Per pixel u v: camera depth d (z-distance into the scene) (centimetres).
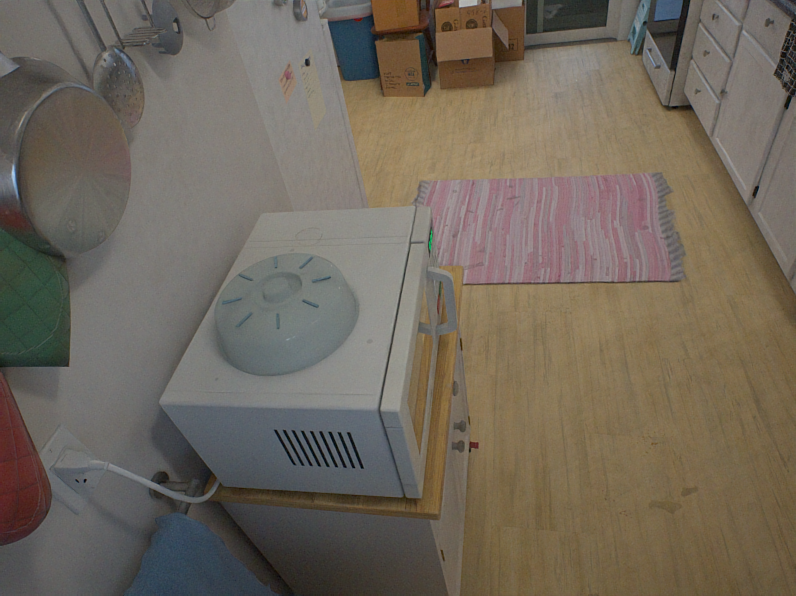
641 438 175.7
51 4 67.0
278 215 108.5
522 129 340.7
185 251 94.2
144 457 83.6
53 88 56.3
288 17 151.2
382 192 310.0
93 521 73.4
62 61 68.6
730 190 264.3
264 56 135.8
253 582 92.9
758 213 220.7
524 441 181.0
